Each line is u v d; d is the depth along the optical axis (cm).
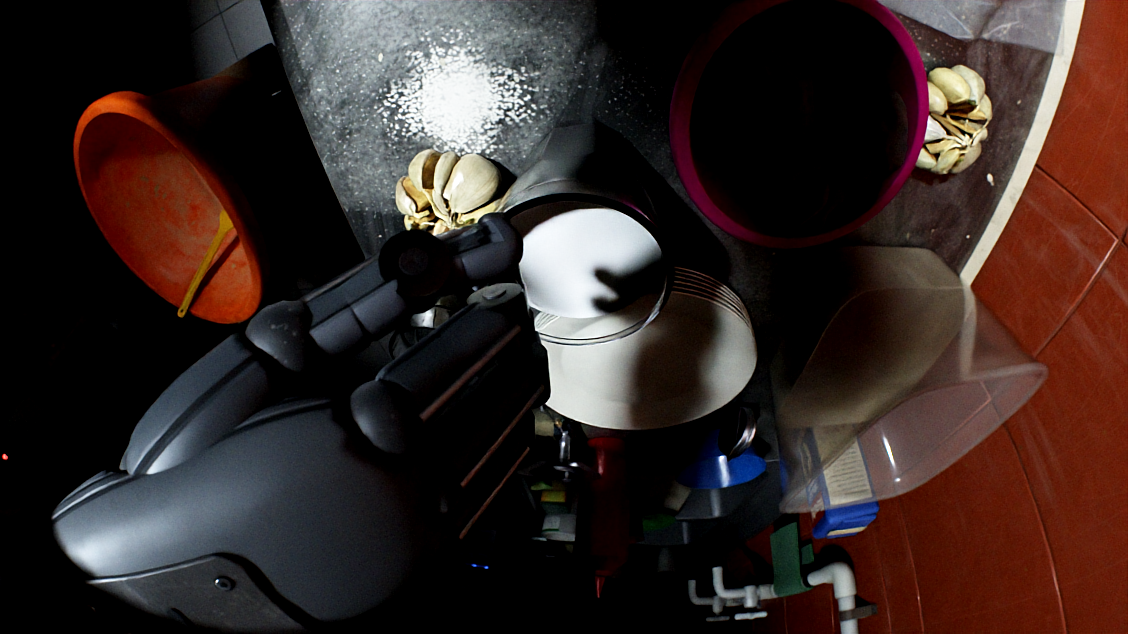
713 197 21.3
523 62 22.7
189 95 50.7
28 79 83.2
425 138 27.5
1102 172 8.6
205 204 87.9
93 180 53.0
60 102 98.2
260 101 64.3
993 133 16.7
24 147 115.4
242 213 54.9
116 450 298.8
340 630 204.9
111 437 295.0
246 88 62.7
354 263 163.0
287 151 70.3
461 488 7.1
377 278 7.0
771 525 74.4
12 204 155.4
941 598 22.1
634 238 17.8
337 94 25.1
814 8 13.3
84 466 251.0
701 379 38.8
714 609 77.2
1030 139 15.1
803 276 31.7
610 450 56.4
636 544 119.3
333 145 28.2
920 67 12.1
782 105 14.3
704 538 107.2
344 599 5.3
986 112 13.8
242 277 85.1
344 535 5.1
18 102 91.3
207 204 88.5
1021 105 13.9
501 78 23.6
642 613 191.2
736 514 85.8
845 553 44.1
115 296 87.9
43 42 71.8
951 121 16.8
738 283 33.6
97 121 42.7
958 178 20.7
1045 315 16.3
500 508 212.0
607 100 23.9
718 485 55.8
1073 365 12.9
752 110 15.2
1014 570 14.1
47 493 196.1
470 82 24.0
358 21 21.0
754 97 14.5
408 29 21.5
